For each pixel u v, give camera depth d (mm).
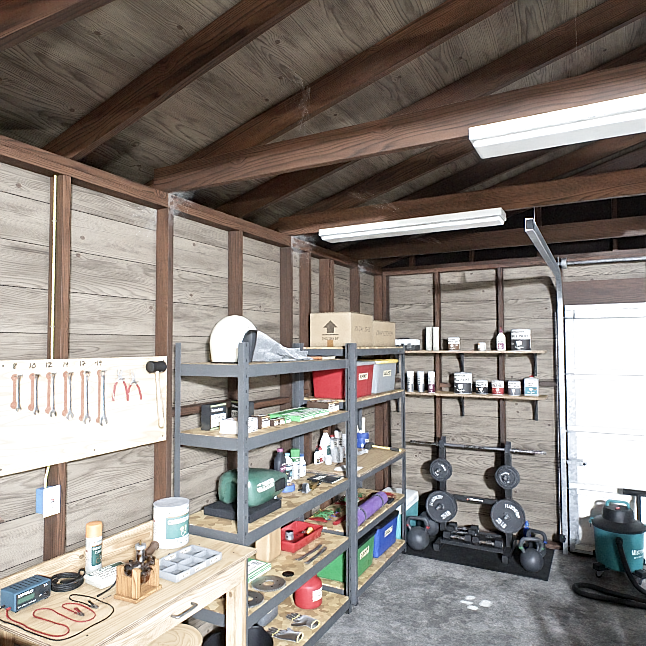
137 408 2511
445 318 5228
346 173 3489
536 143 1905
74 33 1846
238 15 1886
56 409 2137
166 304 2732
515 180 4339
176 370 2735
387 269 5441
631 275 4486
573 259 4622
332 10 2055
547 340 4780
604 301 4497
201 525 2643
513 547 4547
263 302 3664
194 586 2065
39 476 2179
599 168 4595
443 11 2159
